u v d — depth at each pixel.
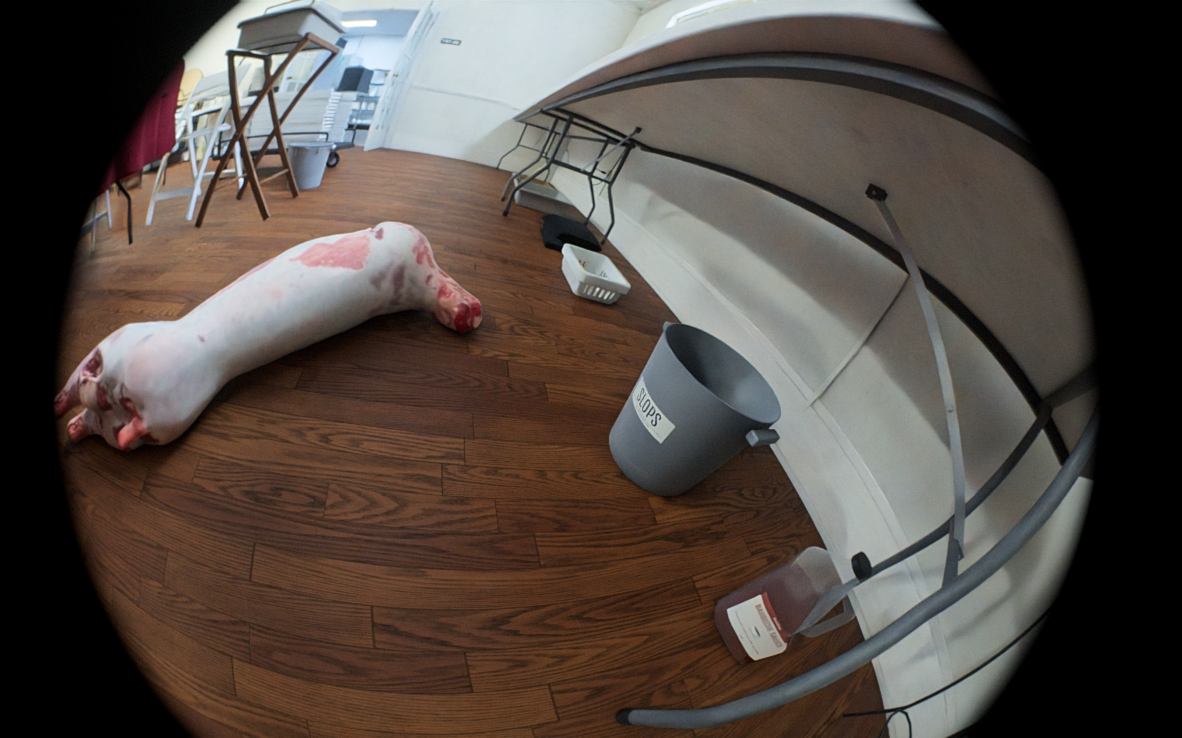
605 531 0.513
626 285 1.138
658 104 0.619
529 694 0.280
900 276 0.561
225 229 0.628
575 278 1.150
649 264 1.665
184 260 0.439
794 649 0.418
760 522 0.664
